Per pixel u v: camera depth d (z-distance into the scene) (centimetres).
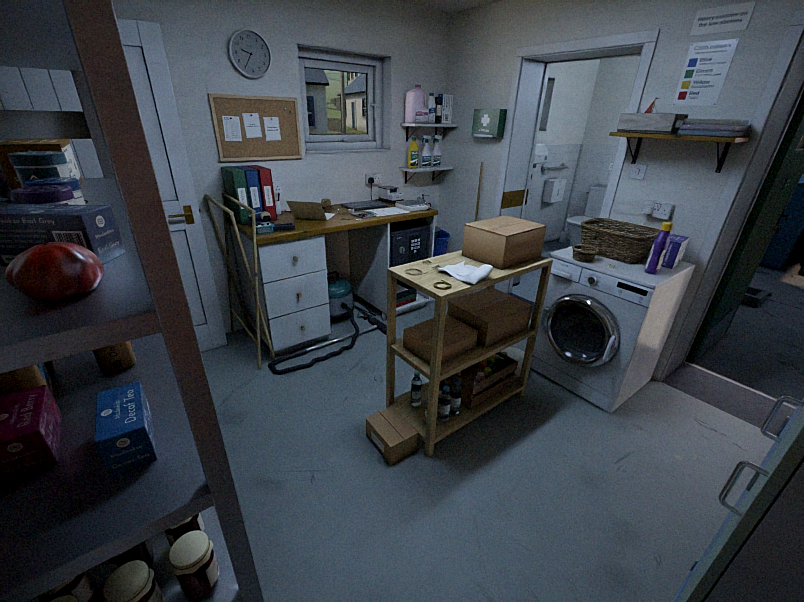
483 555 151.5
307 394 235.6
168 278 43.7
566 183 514.7
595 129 483.8
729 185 201.5
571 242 486.0
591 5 232.5
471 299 214.3
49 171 74.5
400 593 138.7
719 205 206.8
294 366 256.1
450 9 303.5
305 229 243.9
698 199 214.7
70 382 81.3
